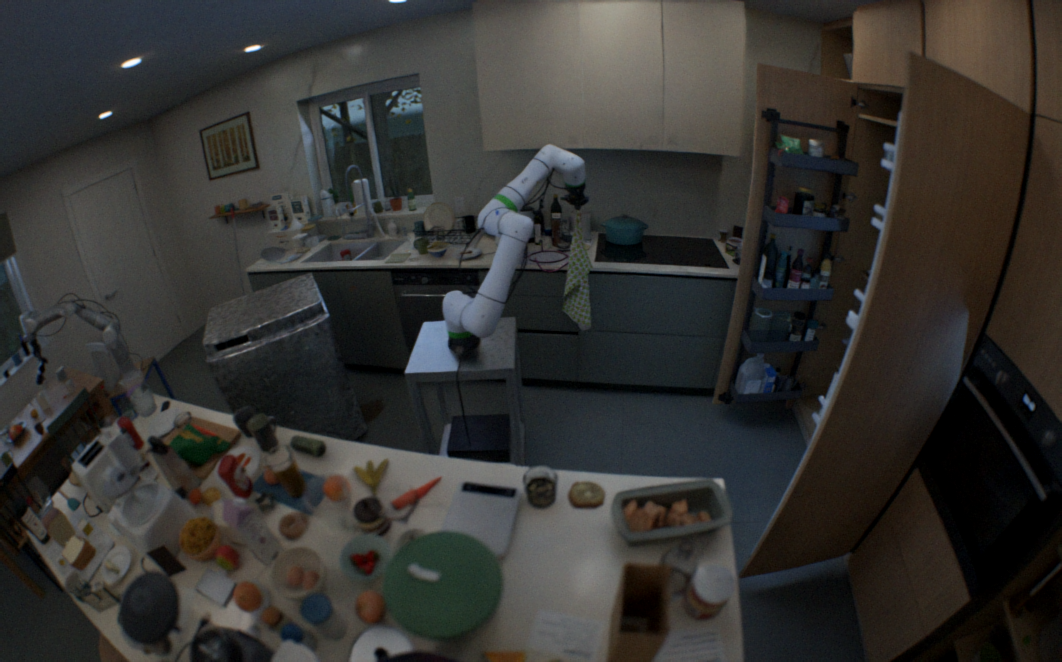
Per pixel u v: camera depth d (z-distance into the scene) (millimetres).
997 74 567
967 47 660
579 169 1828
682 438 2471
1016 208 651
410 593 737
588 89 2131
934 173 658
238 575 862
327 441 1320
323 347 2207
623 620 795
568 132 2284
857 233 1886
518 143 2368
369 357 3103
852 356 934
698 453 2354
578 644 756
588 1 1858
